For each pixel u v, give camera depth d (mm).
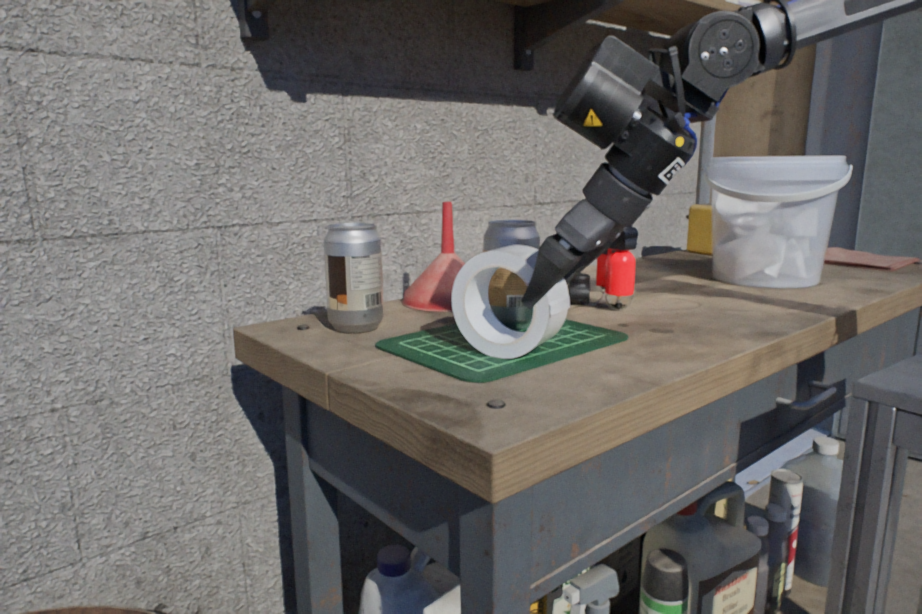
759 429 830
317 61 925
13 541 775
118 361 818
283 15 883
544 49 1209
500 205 1200
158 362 849
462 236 1152
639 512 672
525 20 1134
